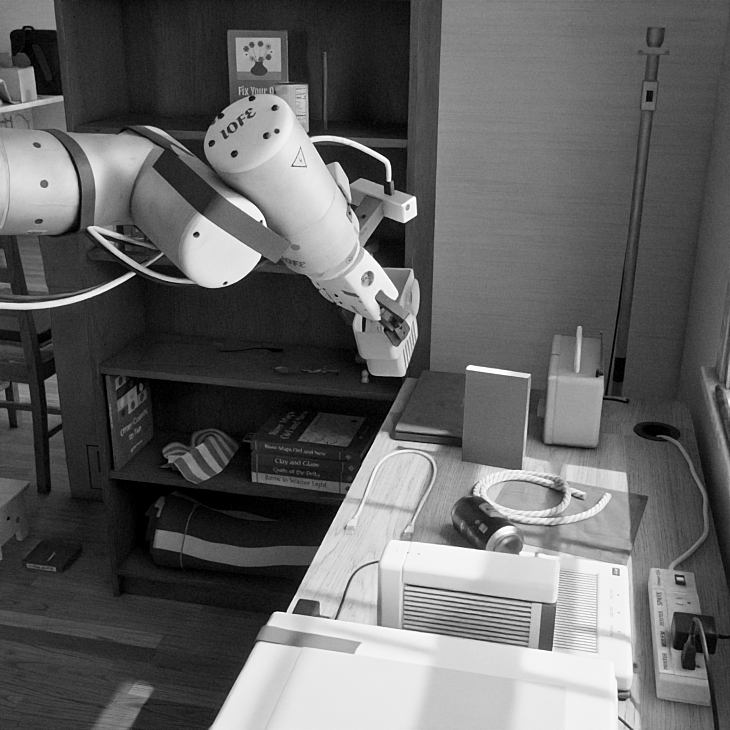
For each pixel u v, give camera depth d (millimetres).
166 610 2559
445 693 903
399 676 925
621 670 1122
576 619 1213
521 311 2411
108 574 2716
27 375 3046
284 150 945
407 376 2196
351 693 902
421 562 1022
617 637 1178
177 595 2592
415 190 2053
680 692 1125
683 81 2144
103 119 2298
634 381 2408
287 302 2507
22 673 2318
